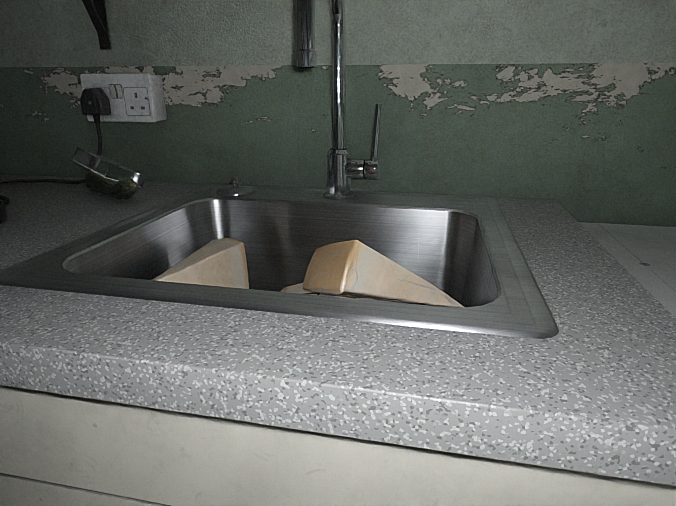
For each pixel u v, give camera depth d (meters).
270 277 0.820
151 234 0.660
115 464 0.424
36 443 0.437
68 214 0.698
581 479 0.329
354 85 0.811
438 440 0.295
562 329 0.368
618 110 0.742
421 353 0.334
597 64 0.727
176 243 0.723
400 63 0.785
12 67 0.935
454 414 0.286
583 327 0.372
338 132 0.761
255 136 0.878
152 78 0.847
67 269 0.503
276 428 0.371
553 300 0.419
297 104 0.842
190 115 0.891
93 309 0.399
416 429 0.296
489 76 0.763
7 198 0.766
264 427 0.373
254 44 0.823
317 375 0.309
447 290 0.755
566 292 0.435
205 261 0.649
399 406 0.293
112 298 0.420
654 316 0.390
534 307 0.398
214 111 0.878
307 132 0.855
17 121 0.973
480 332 0.363
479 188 0.825
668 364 0.322
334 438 0.362
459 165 0.819
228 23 0.821
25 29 0.902
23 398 0.420
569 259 0.519
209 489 0.409
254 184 0.910
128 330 0.365
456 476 0.350
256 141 0.881
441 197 0.802
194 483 0.411
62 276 0.463
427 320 0.374
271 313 0.393
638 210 0.784
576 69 0.735
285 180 0.894
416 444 0.300
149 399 0.335
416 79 0.787
